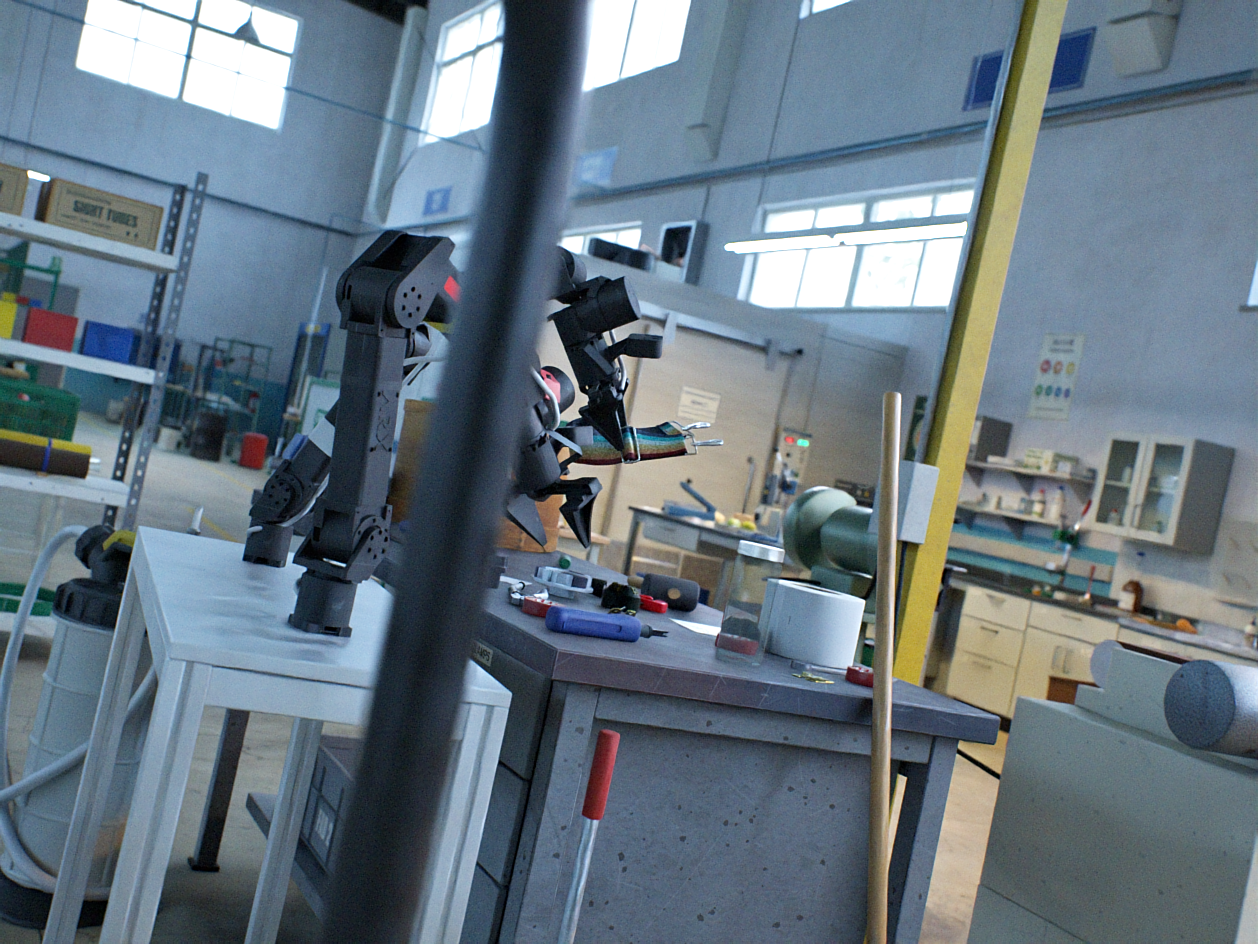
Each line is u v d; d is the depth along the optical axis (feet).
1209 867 8.267
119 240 16.785
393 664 1.445
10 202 16.278
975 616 30.719
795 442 36.343
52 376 83.253
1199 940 8.243
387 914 1.441
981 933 9.705
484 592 1.469
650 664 6.010
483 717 4.825
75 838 7.269
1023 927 9.391
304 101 87.796
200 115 85.354
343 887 1.444
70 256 83.048
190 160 85.326
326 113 88.408
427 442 1.461
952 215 24.149
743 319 35.686
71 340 17.050
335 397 28.839
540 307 1.462
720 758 6.493
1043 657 28.781
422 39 84.848
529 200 1.440
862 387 37.346
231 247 86.711
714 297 35.291
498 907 6.101
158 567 6.024
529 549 10.608
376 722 1.448
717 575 35.702
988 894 9.711
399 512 10.579
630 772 6.305
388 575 7.868
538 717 6.103
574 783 6.015
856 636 7.455
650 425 34.567
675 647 6.712
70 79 82.304
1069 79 34.355
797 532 13.347
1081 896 9.023
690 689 6.098
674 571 35.181
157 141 84.481
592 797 5.530
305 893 9.466
